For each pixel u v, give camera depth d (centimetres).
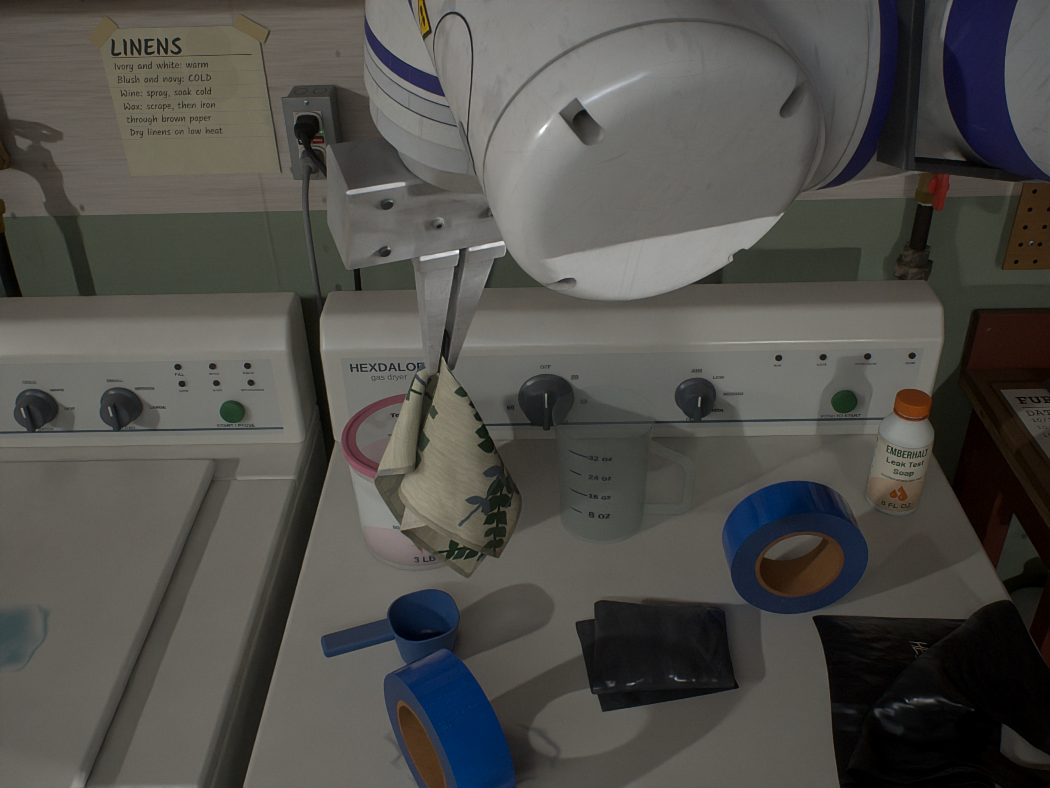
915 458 110.9
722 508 117.5
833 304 121.6
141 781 89.5
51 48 128.6
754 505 99.8
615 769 89.1
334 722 94.1
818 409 126.4
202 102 131.9
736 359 122.6
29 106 132.7
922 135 33.2
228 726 97.4
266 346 123.0
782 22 29.7
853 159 33.4
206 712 95.5
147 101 131.9
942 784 83.3
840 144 32.6
